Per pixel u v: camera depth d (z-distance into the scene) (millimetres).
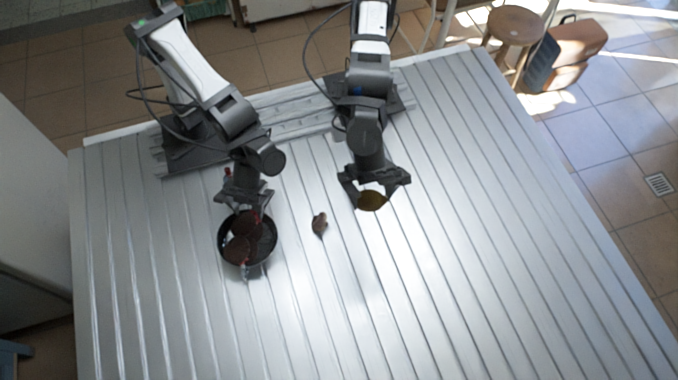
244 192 843
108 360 934
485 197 1124
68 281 1467
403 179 737
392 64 1348
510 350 945
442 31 1974
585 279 1020
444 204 1115
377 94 693
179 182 1145
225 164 1171
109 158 1180
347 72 692
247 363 933
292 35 2479
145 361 945
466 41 2461
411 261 1042
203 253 1051
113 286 1020
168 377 919
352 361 935
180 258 1045
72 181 1146
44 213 1433
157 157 1179
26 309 1475
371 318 983
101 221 1091
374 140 654
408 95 1285
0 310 1417
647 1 2646
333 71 2349
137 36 726
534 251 1054
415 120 1241
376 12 745
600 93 2283
